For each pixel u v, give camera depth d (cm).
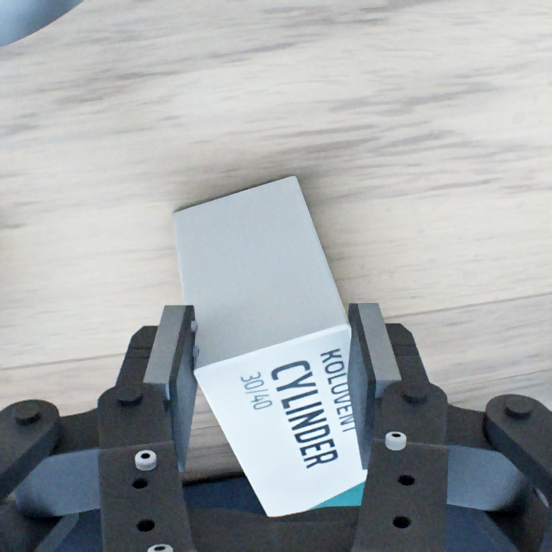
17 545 12.1
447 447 11.0
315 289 17.5
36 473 12.2
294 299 17.5
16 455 11.4
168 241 21.8
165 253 22.1
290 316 17.1
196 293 18.4
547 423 12.2
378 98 19.9
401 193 22.4
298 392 17.8
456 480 12.9
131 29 17.2
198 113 19.2
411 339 16.1
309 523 10.3
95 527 28.2
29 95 17.8
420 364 15.1
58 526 12.7
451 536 28.0
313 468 20.3
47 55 17.2
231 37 17.9
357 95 19.8
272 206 20.1
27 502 12.5
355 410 15.9
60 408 25.9
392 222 23.1
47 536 12.3
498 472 12.5
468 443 12.6
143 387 13.4
